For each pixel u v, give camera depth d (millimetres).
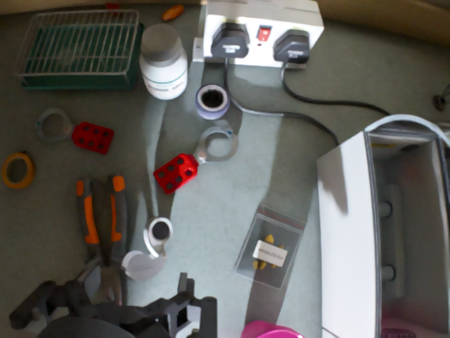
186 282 228
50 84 388
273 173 395
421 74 479
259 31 346
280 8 333
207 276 353
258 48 385
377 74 461
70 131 370
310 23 333
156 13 440
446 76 490
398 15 446
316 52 455
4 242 328
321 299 360
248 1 330
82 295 175
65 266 333
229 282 354
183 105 404
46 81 388
